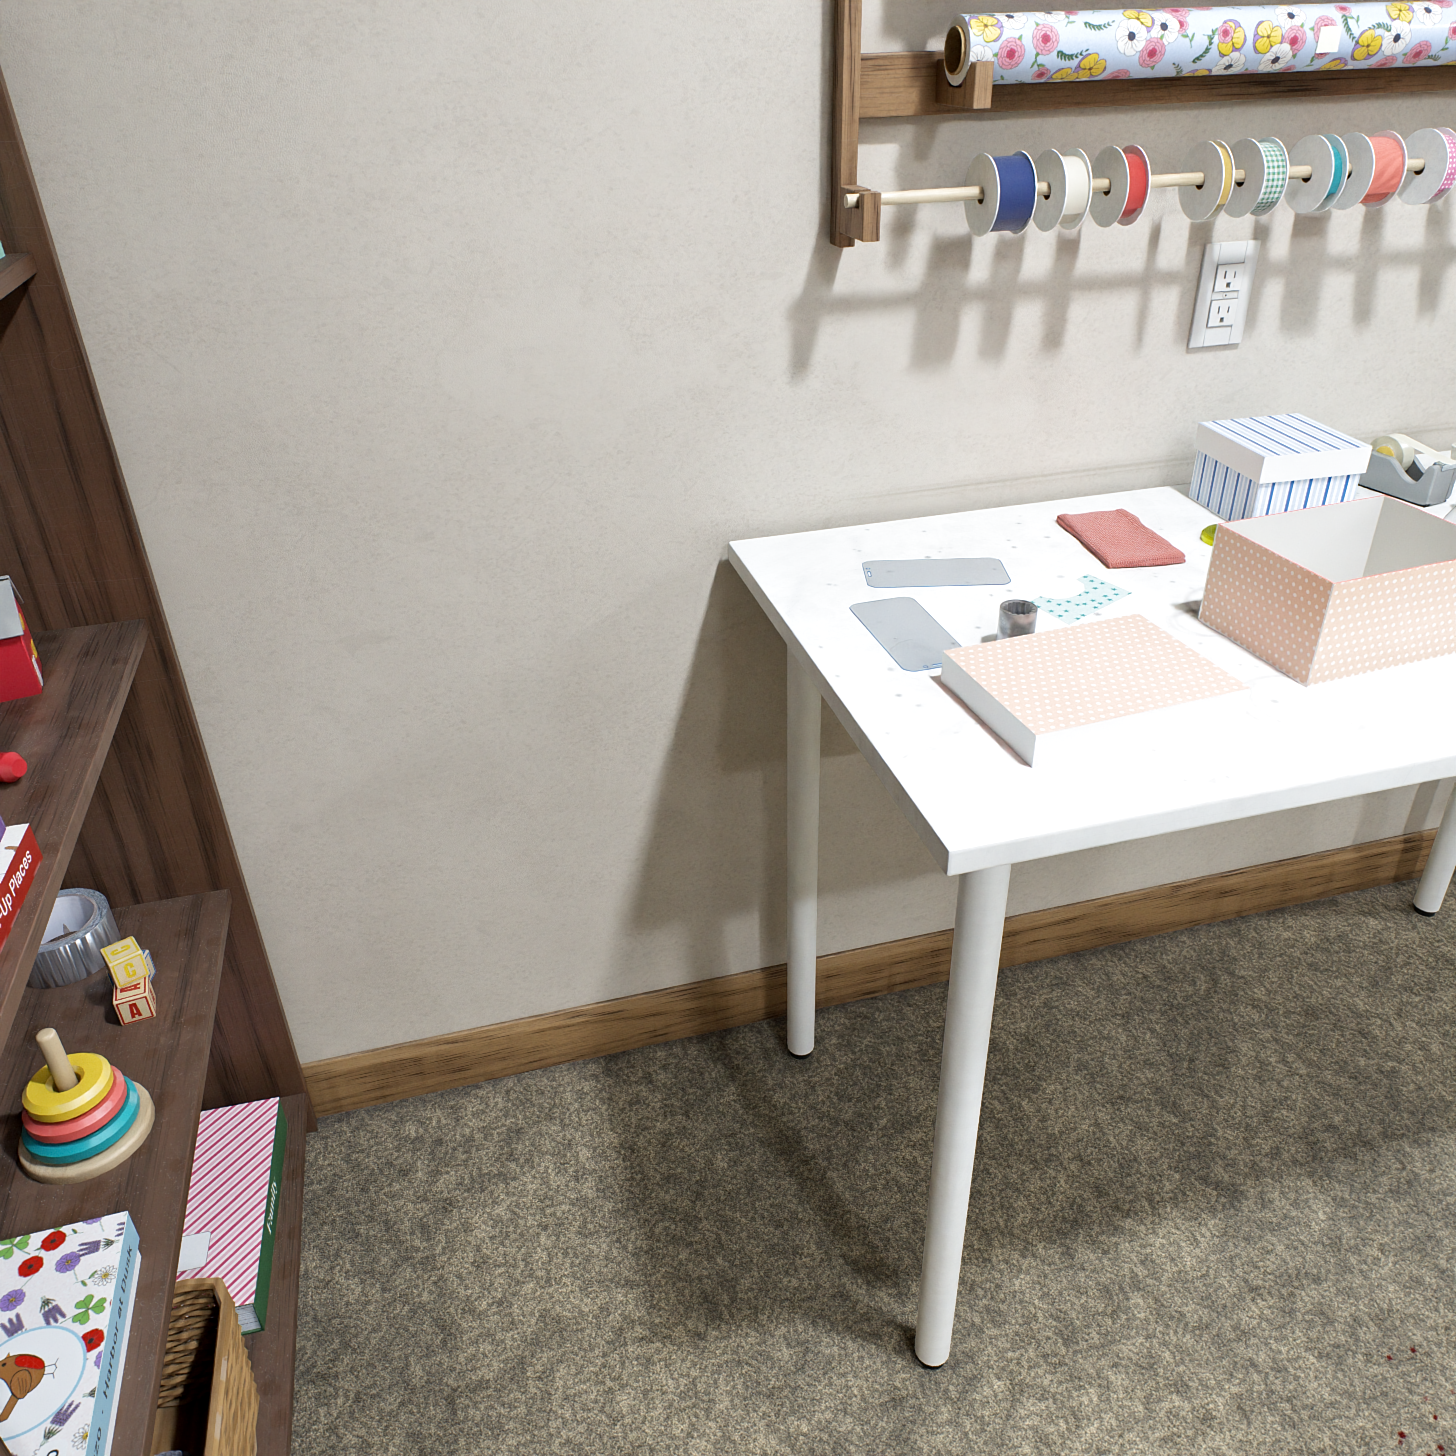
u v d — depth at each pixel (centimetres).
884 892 167.7
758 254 119.2
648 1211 145.2
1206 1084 160.2
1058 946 181.4
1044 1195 145.8
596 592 132.9
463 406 118.9
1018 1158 150.6
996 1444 120.6
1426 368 147.7
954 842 83.4
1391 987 175.0
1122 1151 151.1
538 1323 133.0
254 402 113.5
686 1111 158.3
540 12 103.9
